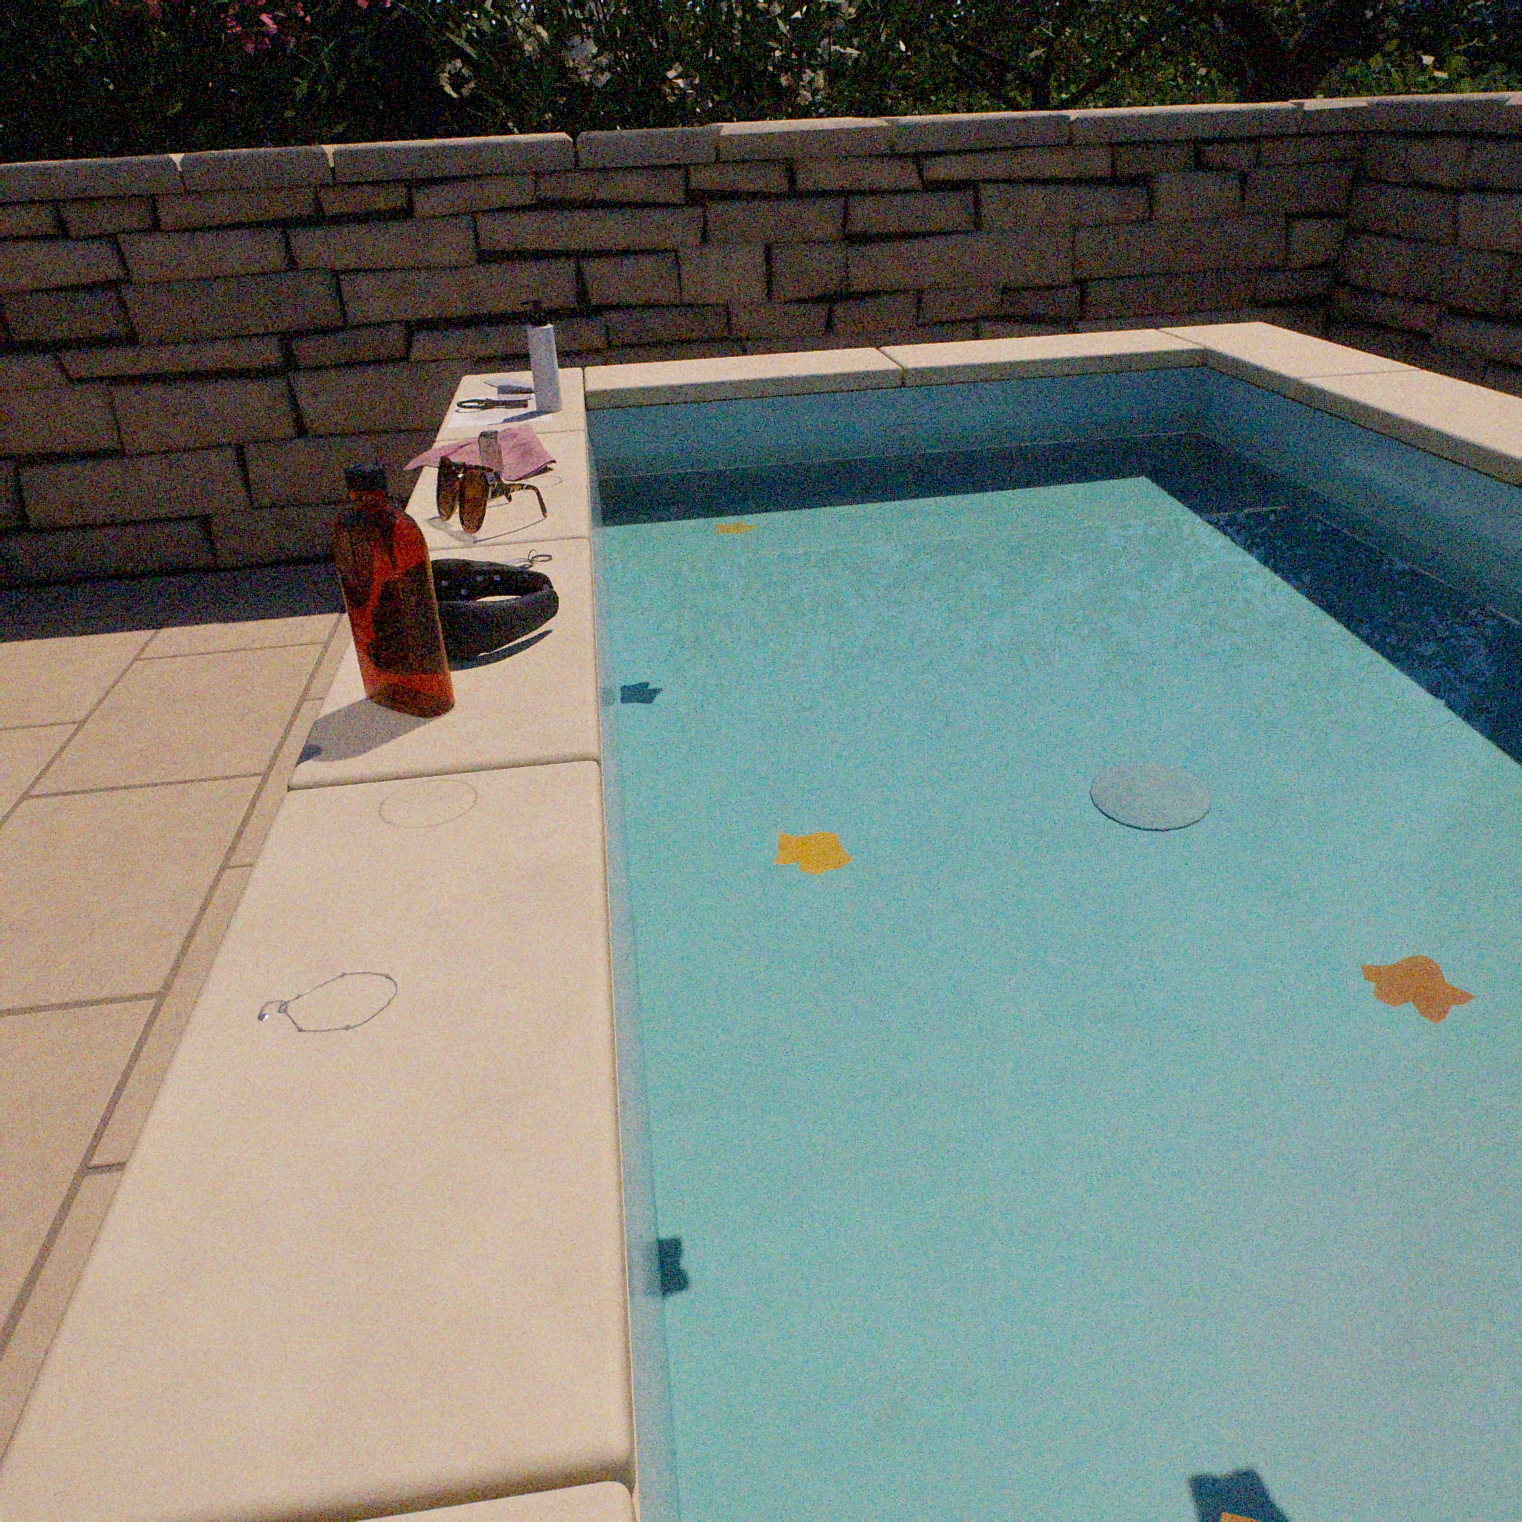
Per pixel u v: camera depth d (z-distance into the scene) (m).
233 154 2.653
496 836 0.868
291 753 2.157
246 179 2.673
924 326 3.058
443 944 0.756
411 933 0.768
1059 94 19.578
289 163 2.671
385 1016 0.697
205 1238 0.561
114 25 4.014
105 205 2.675
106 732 2.265
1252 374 2.278
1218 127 2.902
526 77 4.431
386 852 0.855
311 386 2.904
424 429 3.004
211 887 1.782
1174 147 2.933
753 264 2.916
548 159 2.737
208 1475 0.460
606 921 0.784
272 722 2.272
